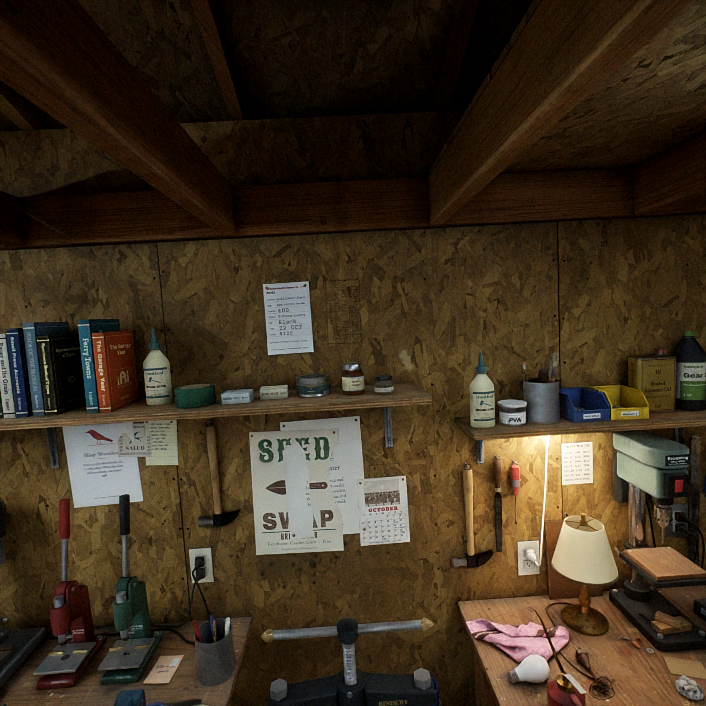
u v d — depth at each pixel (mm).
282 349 1377
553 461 1436
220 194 1156
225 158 1332
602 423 1244
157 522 1416
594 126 1010
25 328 1162
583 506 1451
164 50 1154
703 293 1404
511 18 1130
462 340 1395
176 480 1406
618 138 1093
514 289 1387
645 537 1366
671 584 1191
